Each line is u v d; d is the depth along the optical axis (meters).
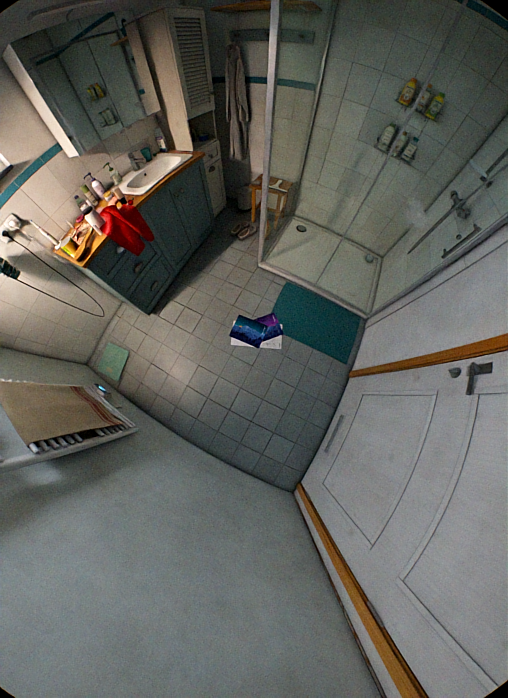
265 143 0.609
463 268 0.542
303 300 1.556
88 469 0.502
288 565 0.484
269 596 0.323
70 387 0.766
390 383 0.868
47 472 0.359
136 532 0.387
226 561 0.428
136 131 0.714
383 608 0.202
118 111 0.470
